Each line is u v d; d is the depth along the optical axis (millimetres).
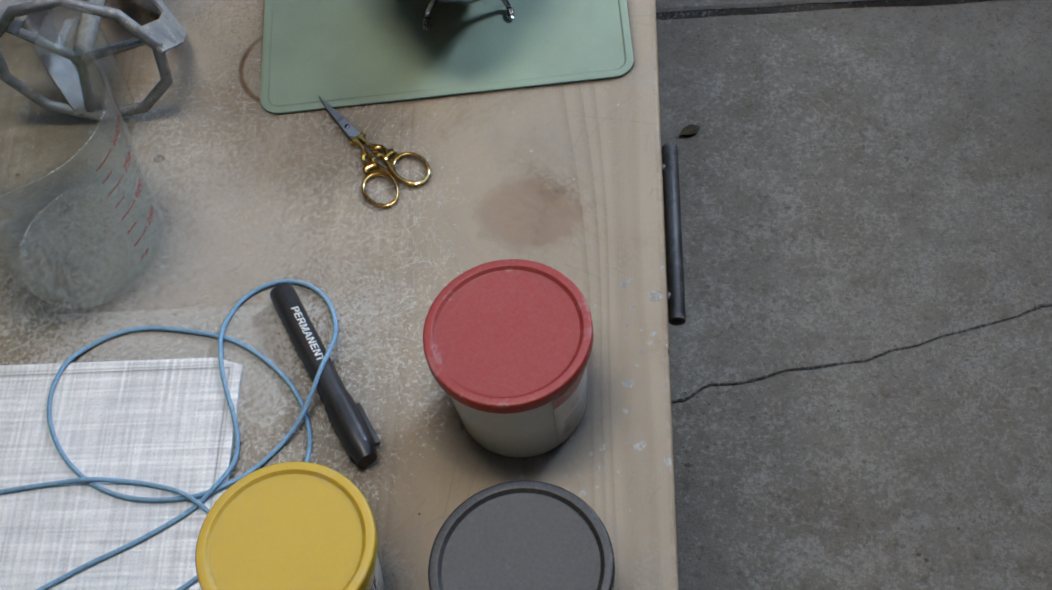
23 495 929
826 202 1891
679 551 1668
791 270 1844
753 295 1831
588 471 906
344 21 1111
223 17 1128
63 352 986
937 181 1890
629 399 928
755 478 1704
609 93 1055
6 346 993
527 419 865
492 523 804
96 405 958
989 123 1930
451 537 802
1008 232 1841
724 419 1747
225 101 1085
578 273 980
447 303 879
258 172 1049
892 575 1631
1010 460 1687
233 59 1106
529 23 1093
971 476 1681
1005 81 1963
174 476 926
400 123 1059
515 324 867
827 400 1746
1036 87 1953
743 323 1812
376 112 1066
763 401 1754
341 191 1033
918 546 1645
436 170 1035
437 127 1054
